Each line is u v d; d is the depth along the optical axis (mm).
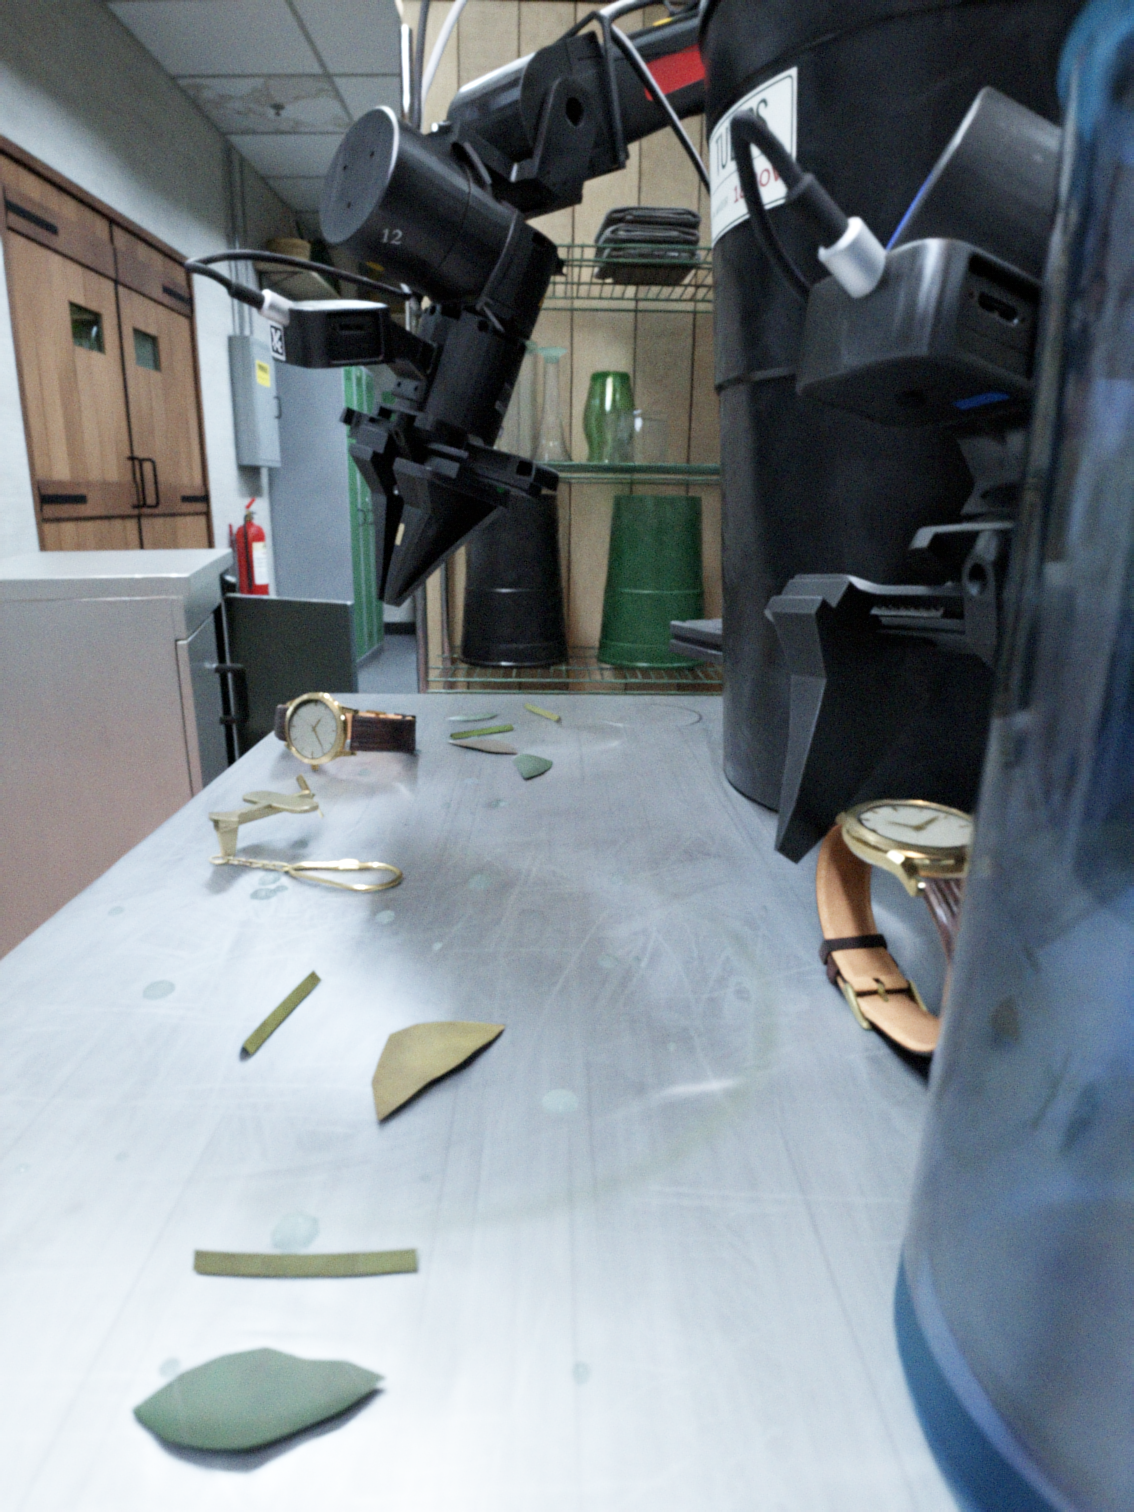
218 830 349
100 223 3023
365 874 344
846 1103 214
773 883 340
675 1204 183
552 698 656
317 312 374
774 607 288
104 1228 173
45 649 1564
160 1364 145
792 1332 153
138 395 3357
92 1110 207
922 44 287
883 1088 220
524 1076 224
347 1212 179
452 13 422
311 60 3402
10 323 2499
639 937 297
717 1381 144
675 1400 141
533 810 418
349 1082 220
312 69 3477
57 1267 163
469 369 434
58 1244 169
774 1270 166
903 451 332
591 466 1780
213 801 425
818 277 331
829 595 279
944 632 261
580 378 2020
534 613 1837
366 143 381
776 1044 238
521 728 568
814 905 322
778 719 402
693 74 481
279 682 2431
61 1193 182
